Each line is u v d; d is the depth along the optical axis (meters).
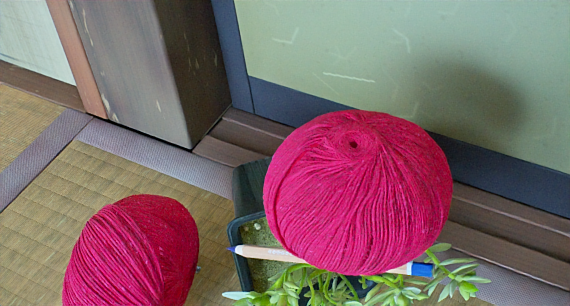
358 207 0.450
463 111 0.592
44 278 0.627
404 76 0.600
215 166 0.681
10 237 0.658
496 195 0.631
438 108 0.603
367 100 0.636
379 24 0.580
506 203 0.621
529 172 0.596
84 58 0.688
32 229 0.661
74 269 0.511
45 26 0.718
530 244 0.597
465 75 0.570
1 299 0.619
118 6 0.619
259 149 0.693
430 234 0.460
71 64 0.705
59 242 0.649
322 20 0.606
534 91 0.548
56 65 0.750
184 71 0.654
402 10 0.561
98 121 0.734
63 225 0.660
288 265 0.573
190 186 0.671
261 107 0.707
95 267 0.504
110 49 0.661
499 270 0.582
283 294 0.507
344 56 0.618
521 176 0.603
